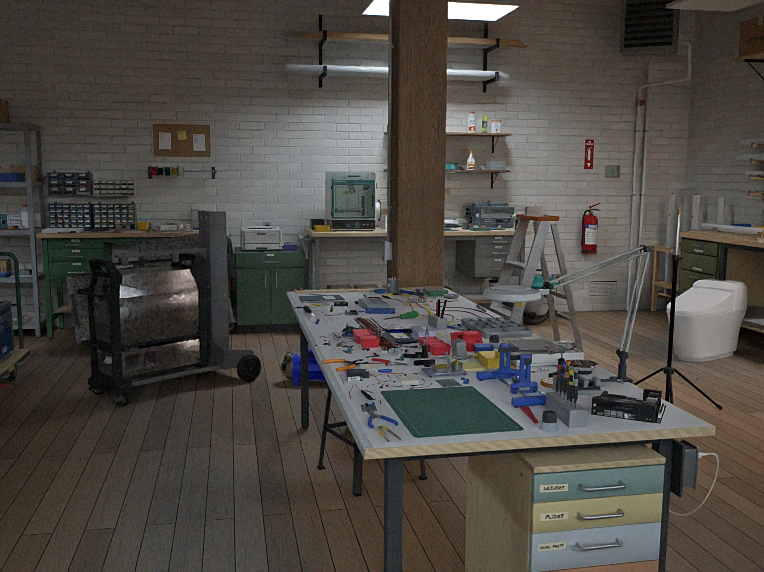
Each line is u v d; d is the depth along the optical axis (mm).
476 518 2294
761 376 5270
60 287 6686
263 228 6877
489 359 2463
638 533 1930
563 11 7334
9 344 4832
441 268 4293
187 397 4684
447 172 7326
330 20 6908
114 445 3841
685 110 7735
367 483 3384
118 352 4447
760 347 6183
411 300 3678
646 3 6880
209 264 4958
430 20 4086
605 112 7565
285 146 6984
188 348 4796
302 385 4071
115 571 2617
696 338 5583
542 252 4667
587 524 1896
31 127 6257
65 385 4935
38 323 6368
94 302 4598
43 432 4029
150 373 4621
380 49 7035
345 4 6915
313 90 6965
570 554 1899
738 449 3840
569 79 7442
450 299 3865
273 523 2987
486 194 7435
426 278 4283
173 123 6760
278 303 6600
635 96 7605
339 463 3619
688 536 2900
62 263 6247
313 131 7016
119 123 6670
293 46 6875
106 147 6676
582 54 7433
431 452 1759
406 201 4199
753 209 6827
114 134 6674
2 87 6444
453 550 2780
